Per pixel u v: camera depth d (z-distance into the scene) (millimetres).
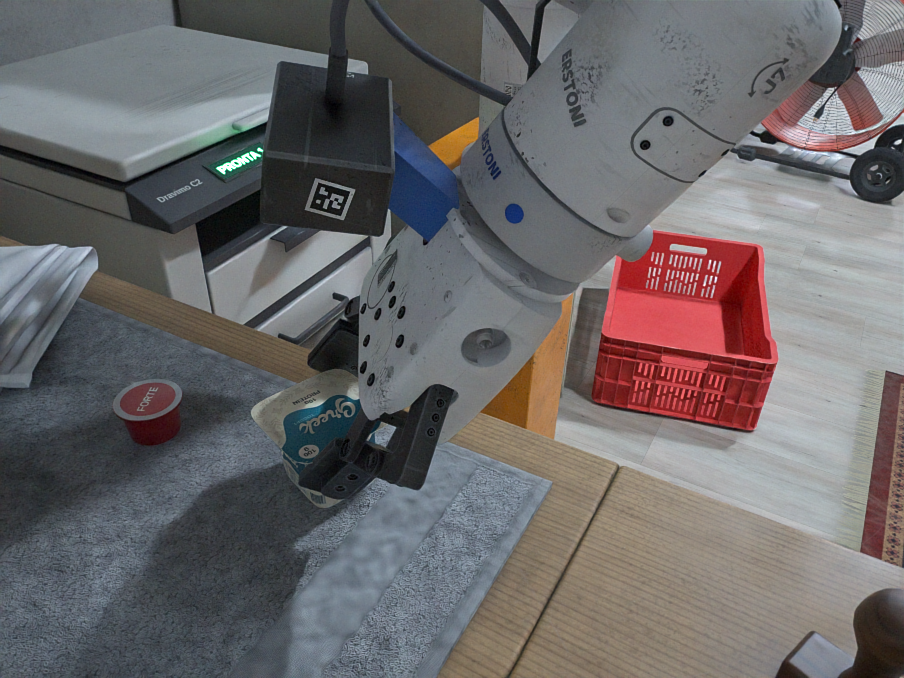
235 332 577
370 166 270
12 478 443
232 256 888
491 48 672
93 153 764
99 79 959
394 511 430
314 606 377
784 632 377
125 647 357
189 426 483
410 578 393
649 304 2299
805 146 3114
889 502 1672
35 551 401
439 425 337
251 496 436
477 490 444
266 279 949
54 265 589
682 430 1859
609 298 1993
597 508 444
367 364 360
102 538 409
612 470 467
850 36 2842
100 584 385
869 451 1814
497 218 298
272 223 284
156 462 456
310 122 280
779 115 3298
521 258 321
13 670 346
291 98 288
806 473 1748
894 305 2357
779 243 2678
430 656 357
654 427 1865
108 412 493
